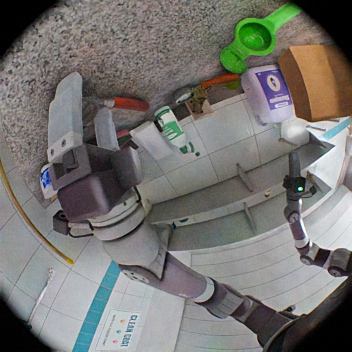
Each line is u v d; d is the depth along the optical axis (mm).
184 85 212
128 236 80
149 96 192
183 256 1122
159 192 727
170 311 453
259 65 126
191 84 220
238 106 361
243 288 521
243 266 757
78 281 185
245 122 392
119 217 76
